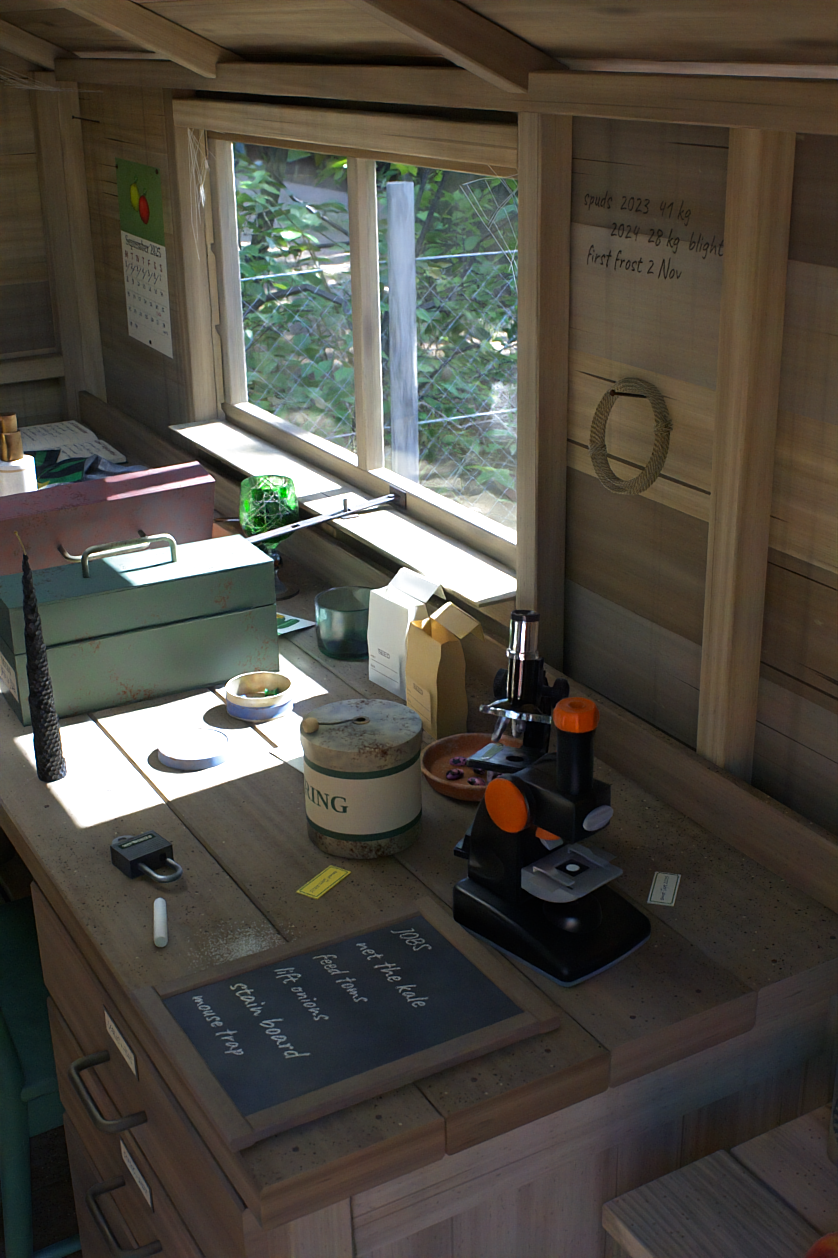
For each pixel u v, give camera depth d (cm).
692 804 137.5
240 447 218.4
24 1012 178.3
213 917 124.7
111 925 123.8
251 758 151.6
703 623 133.3
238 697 158.9
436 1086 104.4
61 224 267.6
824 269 117.1
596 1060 107.4
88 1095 122.0
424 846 134.8
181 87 211.6
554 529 155.4
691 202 129.1
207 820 139.9
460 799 142.5
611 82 129.1
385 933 120.7
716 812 134.5
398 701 163.6
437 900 126.5
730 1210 101.0
